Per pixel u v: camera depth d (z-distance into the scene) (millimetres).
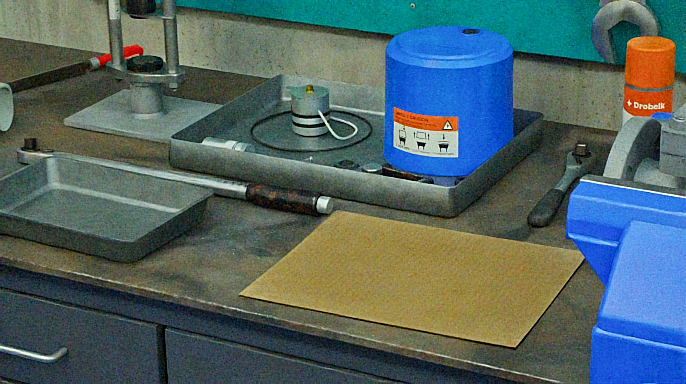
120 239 1980
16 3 2885
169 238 2062
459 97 2210
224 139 2401
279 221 2123
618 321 1448
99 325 2062
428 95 2214
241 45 2690
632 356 1450
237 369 1979
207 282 1957
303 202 2123
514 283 1930
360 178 2159
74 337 2090
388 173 2227
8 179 2177
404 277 1951
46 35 2878
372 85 2597
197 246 2055
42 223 2036
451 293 1909
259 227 2106
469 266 1976
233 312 1893
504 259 1992
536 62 2448
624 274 1462
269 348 1945
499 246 2027
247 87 2630
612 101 2412
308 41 2626
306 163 2192
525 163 2298
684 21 2275
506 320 1843
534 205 2157
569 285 1931
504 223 2104
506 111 2261
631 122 1592
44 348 2123
